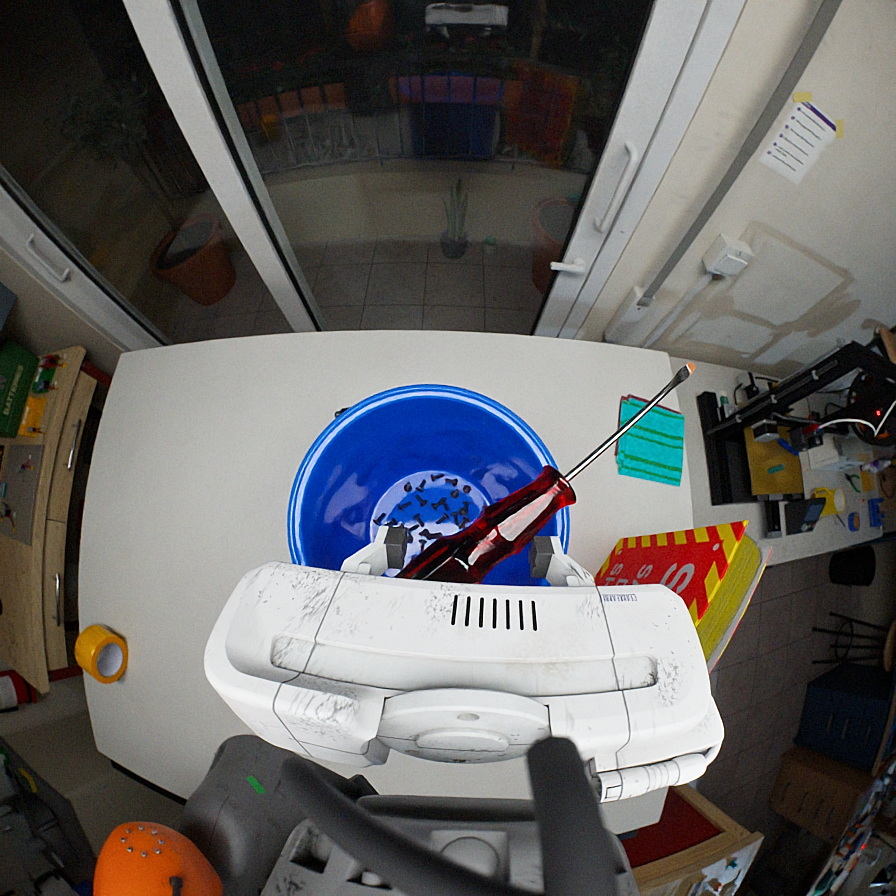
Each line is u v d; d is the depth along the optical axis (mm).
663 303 678
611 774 80
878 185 180
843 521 729
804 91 137
